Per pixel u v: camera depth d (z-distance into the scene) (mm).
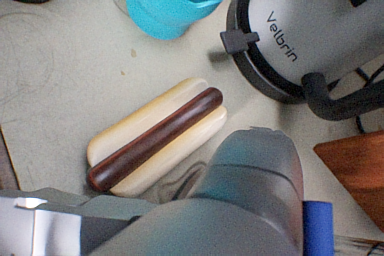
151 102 264
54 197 115
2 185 233
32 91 256
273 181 94
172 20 274
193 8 252
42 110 256
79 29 285
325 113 290
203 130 268
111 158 228
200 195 91
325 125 399
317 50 295
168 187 287
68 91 268
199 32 344
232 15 349
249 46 343
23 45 261
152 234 55
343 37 274
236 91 349
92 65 282
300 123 381
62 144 256
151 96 301
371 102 251
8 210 114
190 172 301
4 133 241
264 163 102
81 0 292
